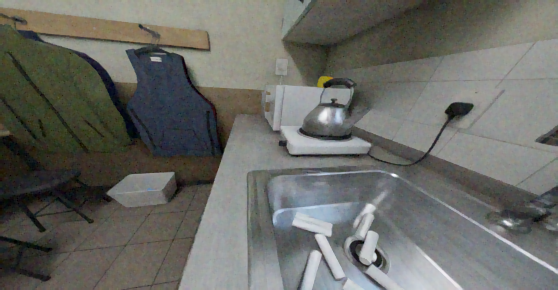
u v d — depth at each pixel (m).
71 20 0.707
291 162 0.437
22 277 0.729
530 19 0.287
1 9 0.655
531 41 0.287
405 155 0.510
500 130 0.321
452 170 0.393
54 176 0.889
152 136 1.006
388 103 0.573
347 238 0.353
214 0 0.758
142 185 1.314
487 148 0.339
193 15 0.777
